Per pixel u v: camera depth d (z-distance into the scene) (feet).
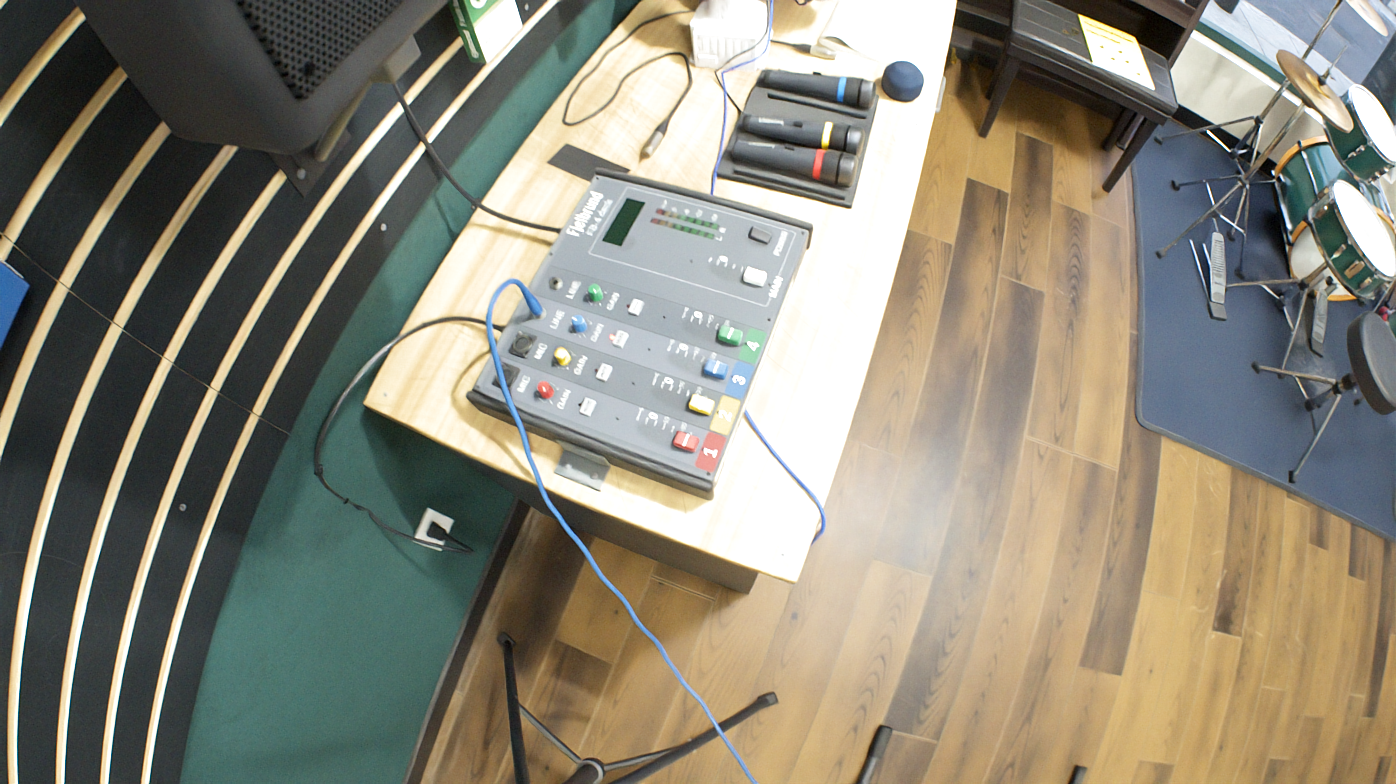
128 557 1.281
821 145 2.724
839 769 4.027
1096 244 5.759
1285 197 5.307
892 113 2.964
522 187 2.823
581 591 4.616
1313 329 5.177
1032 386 5.161
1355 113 3.389
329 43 0.661
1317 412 4.894
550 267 2.432
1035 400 5.109
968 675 4.256
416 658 3.650
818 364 2.427
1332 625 3.936
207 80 0.579
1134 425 4.979
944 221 5.855
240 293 1.608
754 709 3.977
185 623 1.566
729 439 2.153
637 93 3.054
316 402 2.232
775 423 2.340
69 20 0.608
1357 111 3.384
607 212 2.529
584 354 2.280
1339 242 3.542
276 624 2.199
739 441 2.317
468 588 4.225
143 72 0.588
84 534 1.085
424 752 3.942
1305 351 5.204
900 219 2.690
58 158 0.774
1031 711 4.092
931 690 4.231
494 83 2.546
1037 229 5.824
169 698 1.455
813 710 4.222
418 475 3.199
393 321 2.601
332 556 2.567
